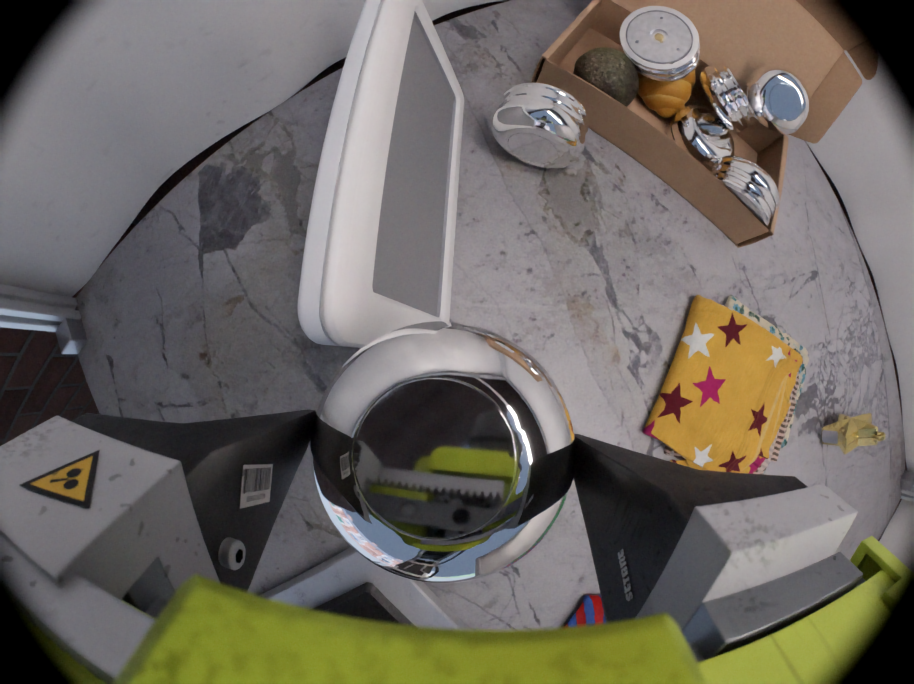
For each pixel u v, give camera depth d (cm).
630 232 29.9
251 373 28.0
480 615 28.0
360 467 8.7
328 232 13.6
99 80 13.6
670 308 29.8
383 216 17.1
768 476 5.6
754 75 22.7
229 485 5.7
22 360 33.6
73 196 19.0
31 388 39.4
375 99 14.3
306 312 13.7
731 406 27.2
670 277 30.0
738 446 27.0
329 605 24.8
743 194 24.0
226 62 20.5
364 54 14.0
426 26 18.5
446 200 26.1
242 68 22.1
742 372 27.3
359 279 14.5
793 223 31.3
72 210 19.8
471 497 8.4
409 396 9.0
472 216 29.3
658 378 29.5
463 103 27.6
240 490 6.1
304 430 9.7
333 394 9.5
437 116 23.2
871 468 31.1
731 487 5.3
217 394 27.8
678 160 26.5
